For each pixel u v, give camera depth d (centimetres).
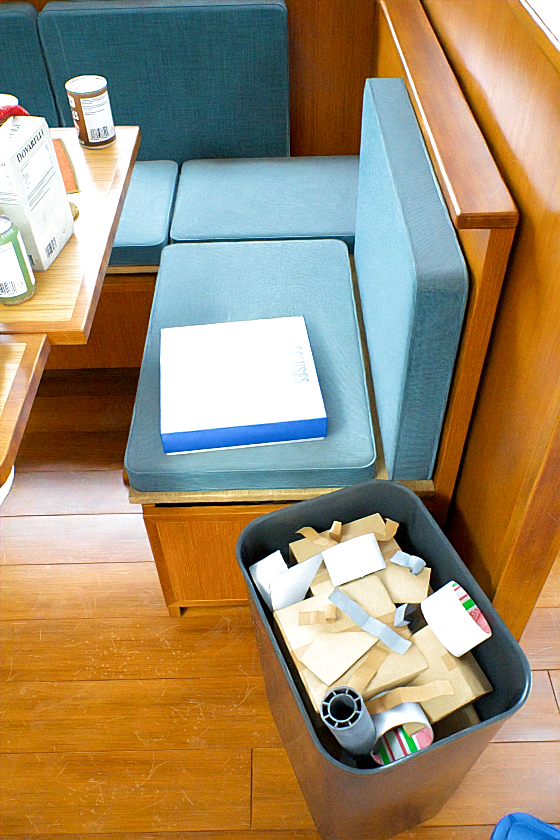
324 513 111.3
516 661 92.1
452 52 120.2
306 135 202.2
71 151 137.8
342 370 134.5
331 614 95.6
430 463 118.2
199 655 144.9
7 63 179.4
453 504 127.7
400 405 108.9
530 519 89.6
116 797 126.8
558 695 137.6
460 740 85.6
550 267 79.0
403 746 94.1
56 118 190.2
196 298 150.3
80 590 155.8
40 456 183.0
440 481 119.9
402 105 129.8
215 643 146.6
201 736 133.8
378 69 177.0
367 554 98.2
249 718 135.9
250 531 106.0
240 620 150.0
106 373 202.8
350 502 112.0
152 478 119.9
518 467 91.5
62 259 112.1
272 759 130.6
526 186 86.0
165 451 118.4
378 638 94.4
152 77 182.0
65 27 174.1
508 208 84.7
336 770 83.8
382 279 115.6
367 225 134.4
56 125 191.5
